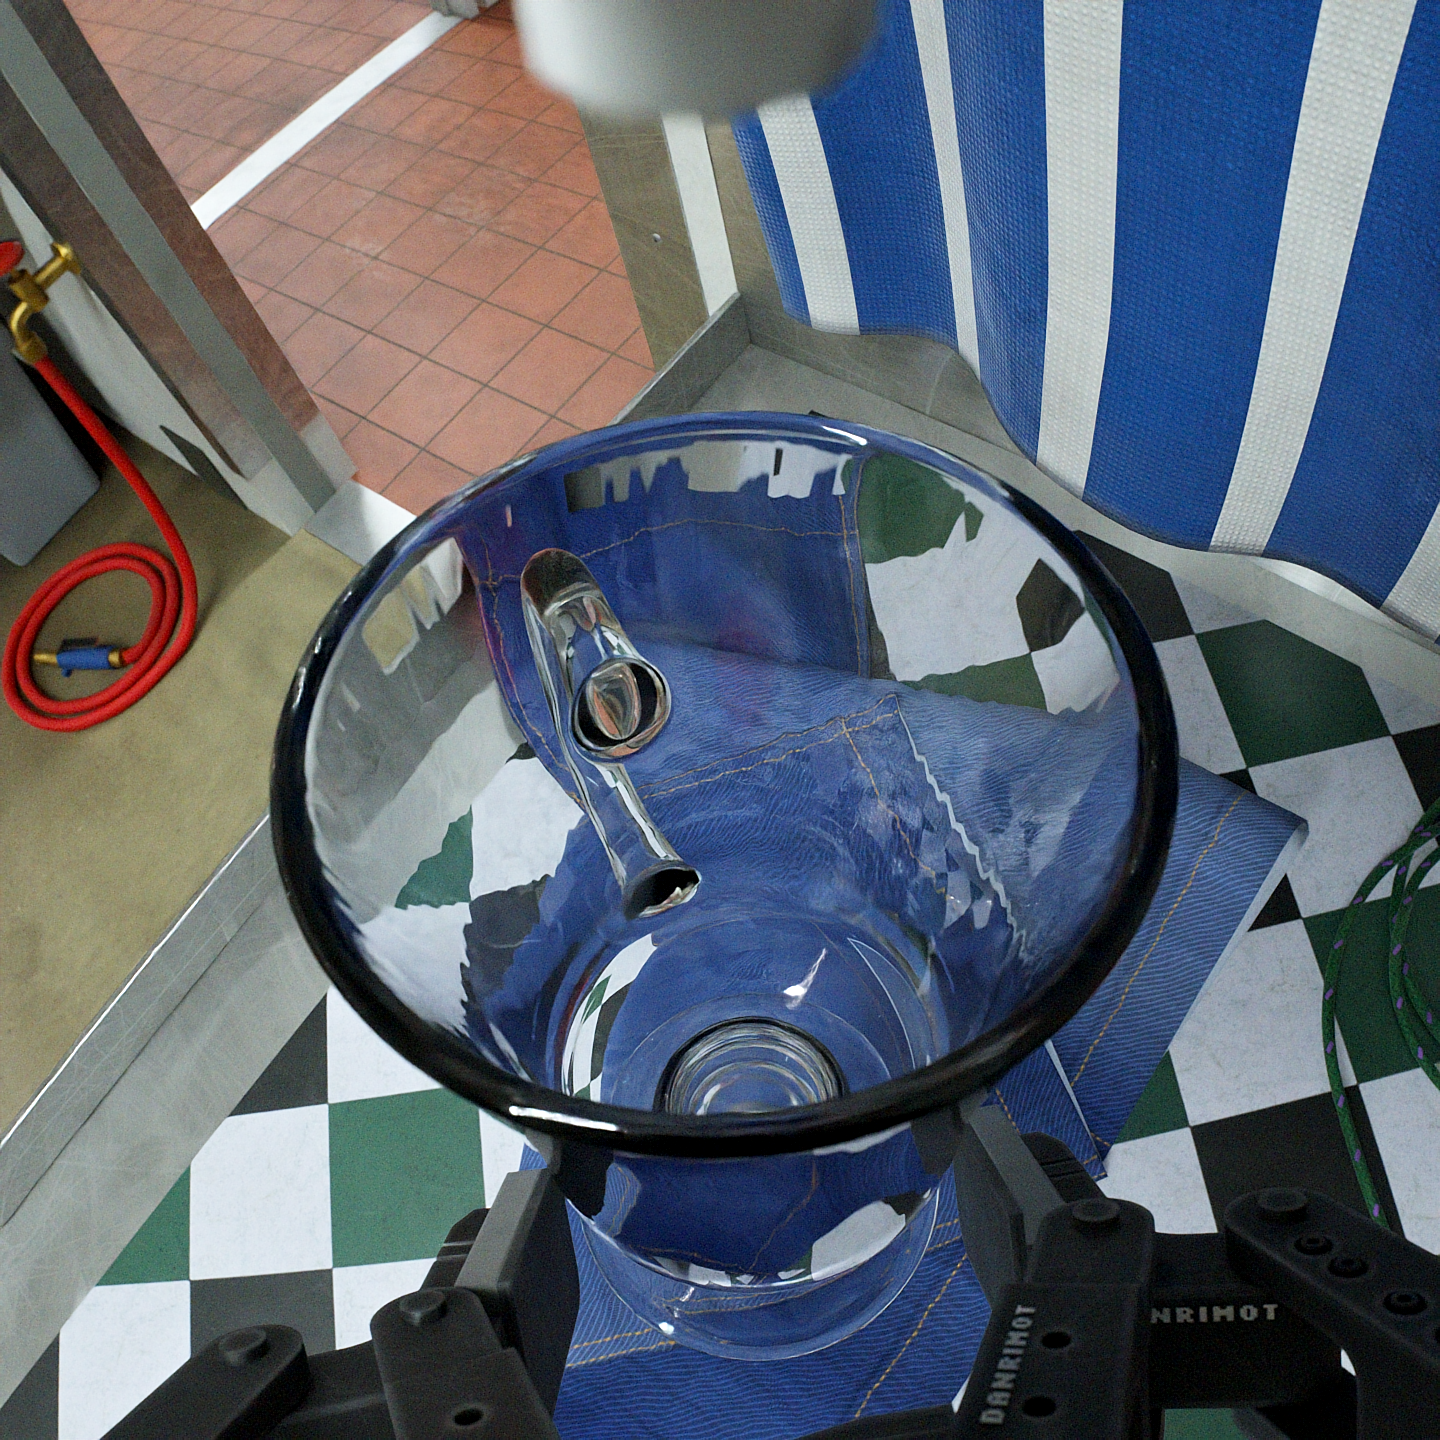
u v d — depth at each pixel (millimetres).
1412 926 337
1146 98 126
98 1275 355
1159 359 157
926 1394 293
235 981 400
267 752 1525
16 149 1078
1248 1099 323
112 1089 387
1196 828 336
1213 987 341
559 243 1930
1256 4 108
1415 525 155
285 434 1594
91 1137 380
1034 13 127
